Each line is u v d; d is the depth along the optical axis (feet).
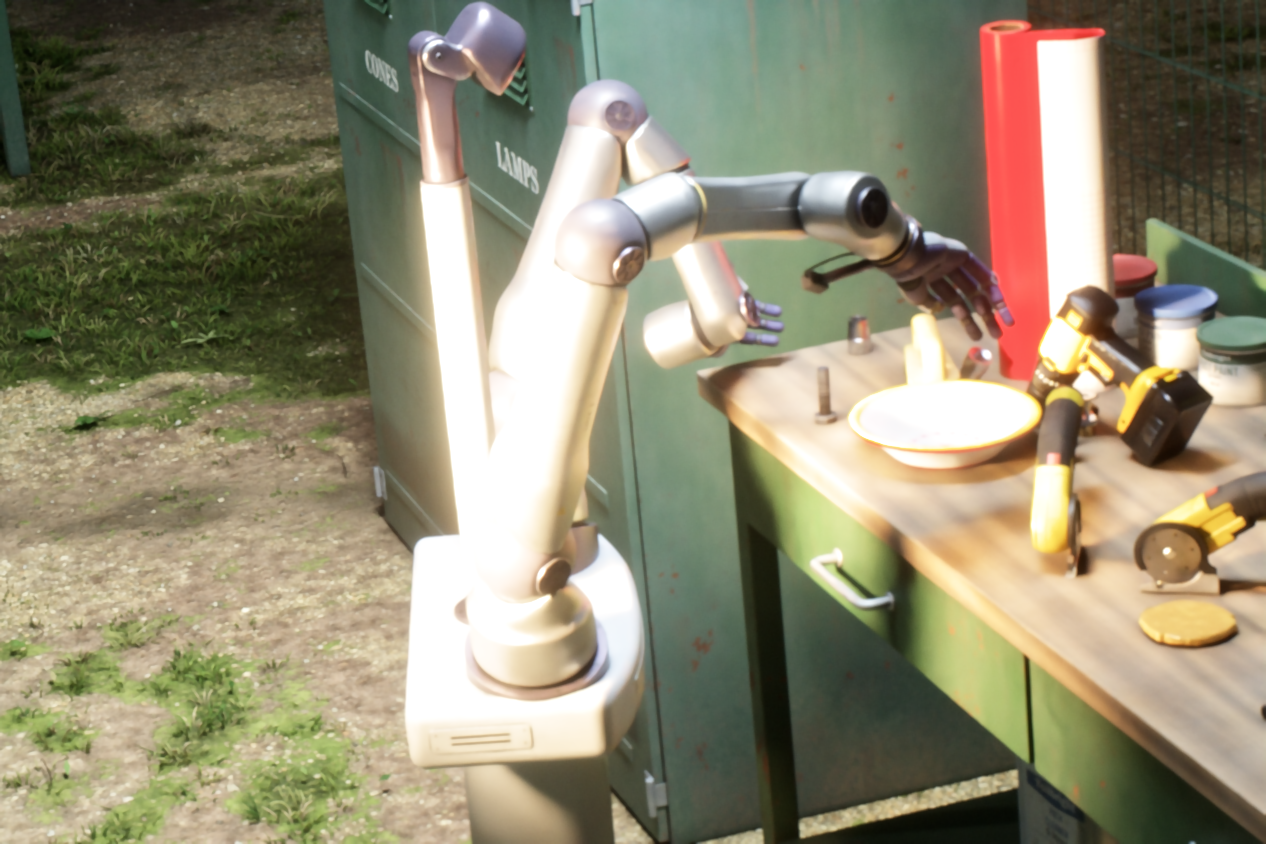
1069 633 10.323
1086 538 11.004
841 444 12.150
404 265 17.633
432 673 11.229
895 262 10.627
